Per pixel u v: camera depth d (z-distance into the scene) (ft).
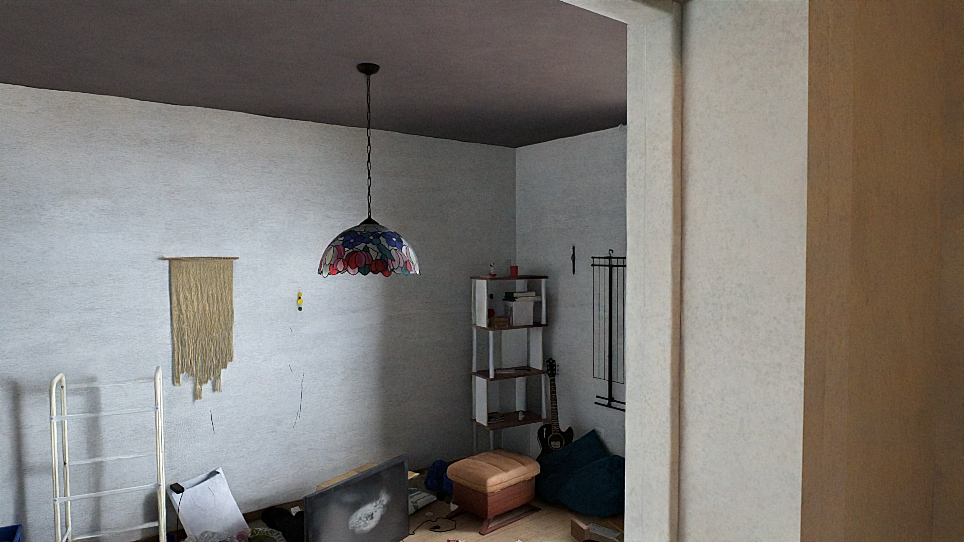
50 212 10.993
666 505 1.528
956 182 1.917
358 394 14.864
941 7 1.909
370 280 14.984
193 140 12.442
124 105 11.667
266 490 13.544
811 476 1.323
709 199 1.457
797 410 1.300
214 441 12.844
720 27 1.422
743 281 1.393
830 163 1.339
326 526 10.439
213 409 12.817
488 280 16.317
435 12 7.577
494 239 17.325
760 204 1.356
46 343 11.007
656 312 1.540
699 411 1.492
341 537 10.739
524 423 15.896
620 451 14.852
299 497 14.014
